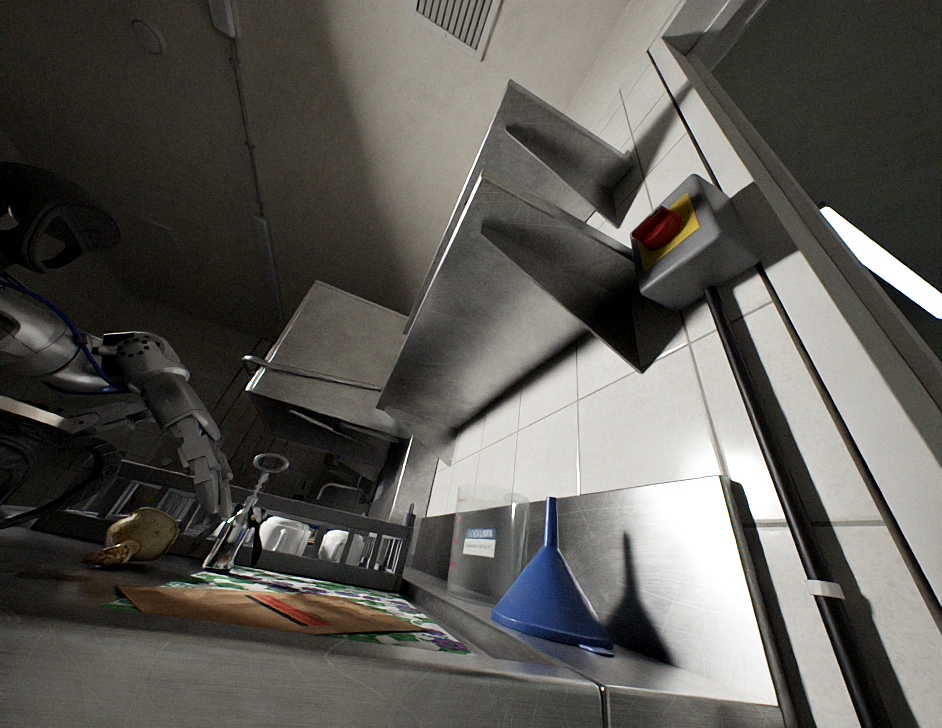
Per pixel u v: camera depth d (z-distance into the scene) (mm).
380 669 134
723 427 307
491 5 1094
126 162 1884
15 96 1669
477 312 586
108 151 1844
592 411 492
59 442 248
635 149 658
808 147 1273
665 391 382
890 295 1738
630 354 434
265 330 3251
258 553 380
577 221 425
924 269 1590
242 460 2865
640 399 413
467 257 485
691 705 178
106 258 2706
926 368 254
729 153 422
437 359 749
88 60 1467
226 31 1243
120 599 207
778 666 213
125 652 109
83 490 283
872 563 198
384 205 1822
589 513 404
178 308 3190
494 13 1108
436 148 1519
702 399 336
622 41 968
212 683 114
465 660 158
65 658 104
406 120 1443
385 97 1383
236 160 1751
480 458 838
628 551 336
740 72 1132
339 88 1385
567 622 269
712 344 348
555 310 546
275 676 121
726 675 230
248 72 1395
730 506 267
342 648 138
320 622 244
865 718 172
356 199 1821
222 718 111
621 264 448
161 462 2596
